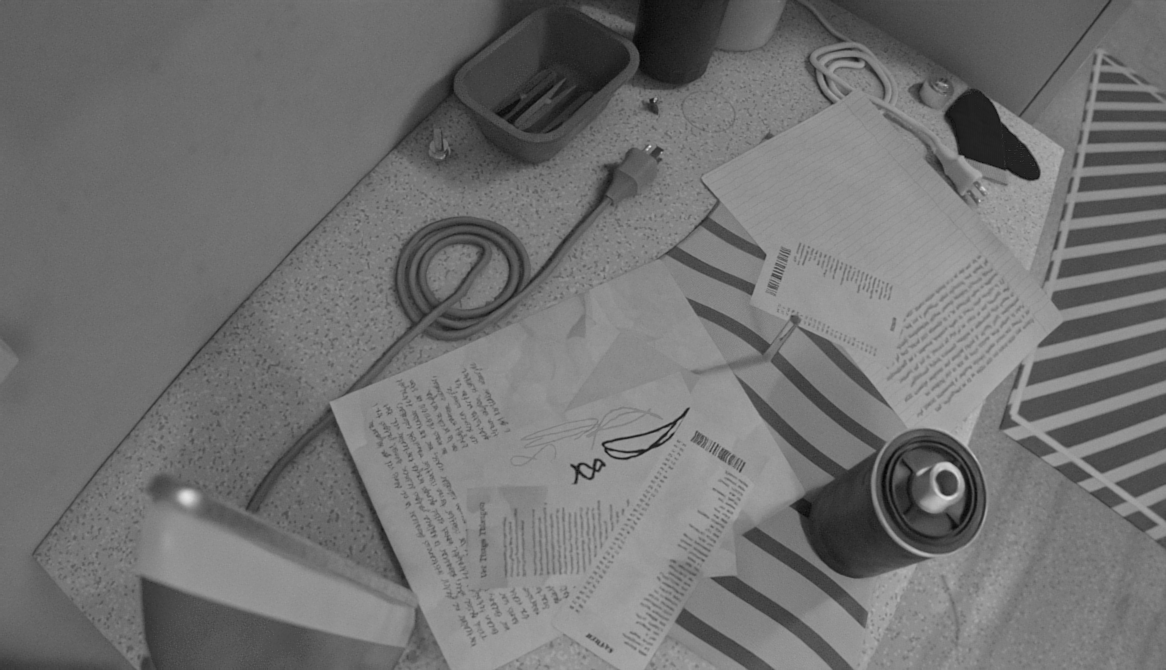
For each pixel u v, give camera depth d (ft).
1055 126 6.357
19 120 0.948
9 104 0.915
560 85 2.099
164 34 1.118
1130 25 7.384
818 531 1.568
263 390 1.707
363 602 1.129
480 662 1.487
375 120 1.878
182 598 0.743
